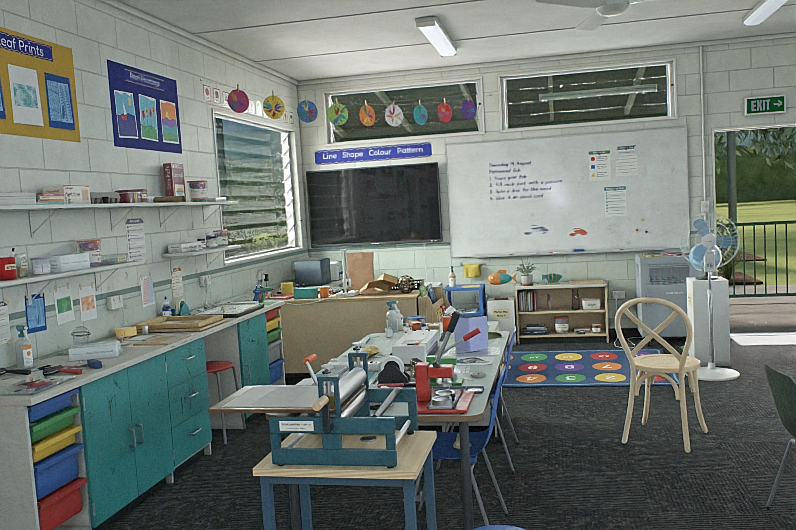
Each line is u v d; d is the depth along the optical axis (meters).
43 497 3.422
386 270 7.959
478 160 7.633
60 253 4.070
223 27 5.488
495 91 7.547
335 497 3.799
